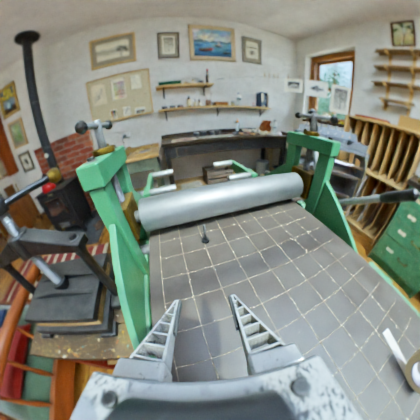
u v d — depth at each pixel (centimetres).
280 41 156.1
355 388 7.8
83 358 25.6
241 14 108.8
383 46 56.2
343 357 11.9
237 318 8.4
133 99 159.2
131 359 5.0
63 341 27.7
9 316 21.4
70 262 43.2
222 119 216.2
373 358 9.9
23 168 130.9
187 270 27.3
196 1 82.7
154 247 32.3
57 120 129.3
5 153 97.3
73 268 41.2
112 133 174.5
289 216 39.6
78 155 164.8
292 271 25.5
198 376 13.1
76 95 124.7
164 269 27.5
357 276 21.9
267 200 38.6
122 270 21.8
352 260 25.2
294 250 29.7
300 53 166.6
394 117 89.4
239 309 9.2
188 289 24.0
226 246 32.0
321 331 15.9
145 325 22.8
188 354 15.4
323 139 31.5
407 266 70.8
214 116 210.1
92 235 162.6
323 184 36.3
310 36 131.3
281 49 165.4
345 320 16.1
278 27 128.6
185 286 24.5
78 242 28.4
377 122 90.5
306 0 60.7
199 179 237.5
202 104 194.7
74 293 32.5
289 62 181.7
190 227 37.7
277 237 33.3
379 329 12.9
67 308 28.9
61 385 25.6
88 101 135.6
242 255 29.7
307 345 14.8
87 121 150.8
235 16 114.1
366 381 7.9
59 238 26.6
